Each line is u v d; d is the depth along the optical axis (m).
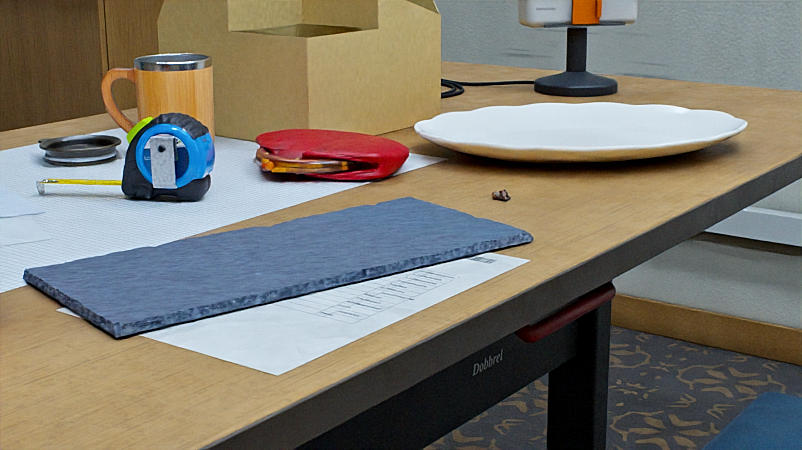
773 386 2.473
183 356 0.610
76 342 0.631
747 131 1.194
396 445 1.239
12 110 3.261
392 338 0.633
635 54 2.666
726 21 2.527
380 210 0.865
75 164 1.053
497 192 0.932
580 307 0.879
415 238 0.792
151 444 0.511
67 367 0.597
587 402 1.555
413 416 1.256
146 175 0.916
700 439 2.232
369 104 1.170
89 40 3.010
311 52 1.094
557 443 1.597
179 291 0.686
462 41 2.929
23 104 3.226
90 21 2.993
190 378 0.582
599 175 1.007
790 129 1.203
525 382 1.442
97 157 1.058
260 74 1.131
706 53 2.568
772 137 1.163
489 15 2.868
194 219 0.875
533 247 0.798
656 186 0.966
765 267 2.591
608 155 1.005
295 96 1.109
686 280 2.708
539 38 2.801
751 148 1.112
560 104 1.208
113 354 0.614
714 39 2.550
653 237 0.850
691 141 1.015
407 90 1.213
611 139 1.113
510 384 1.413
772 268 2.582
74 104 3.098
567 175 1.008
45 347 0.624
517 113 1.189
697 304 2.705
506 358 1.396
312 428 0.567
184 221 0.869
